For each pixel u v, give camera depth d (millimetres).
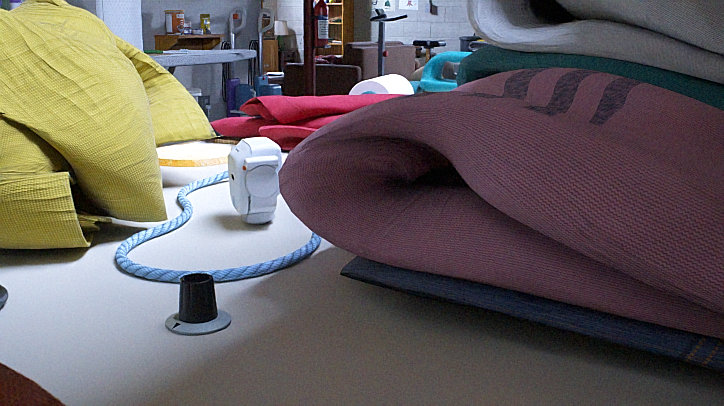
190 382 243
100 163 367
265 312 303
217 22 5118
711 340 239
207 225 429
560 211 246
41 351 264
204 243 395
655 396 236
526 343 275
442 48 9927
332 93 7174
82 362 256
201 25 4869
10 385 95
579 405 231
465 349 270
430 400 233
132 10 2187
